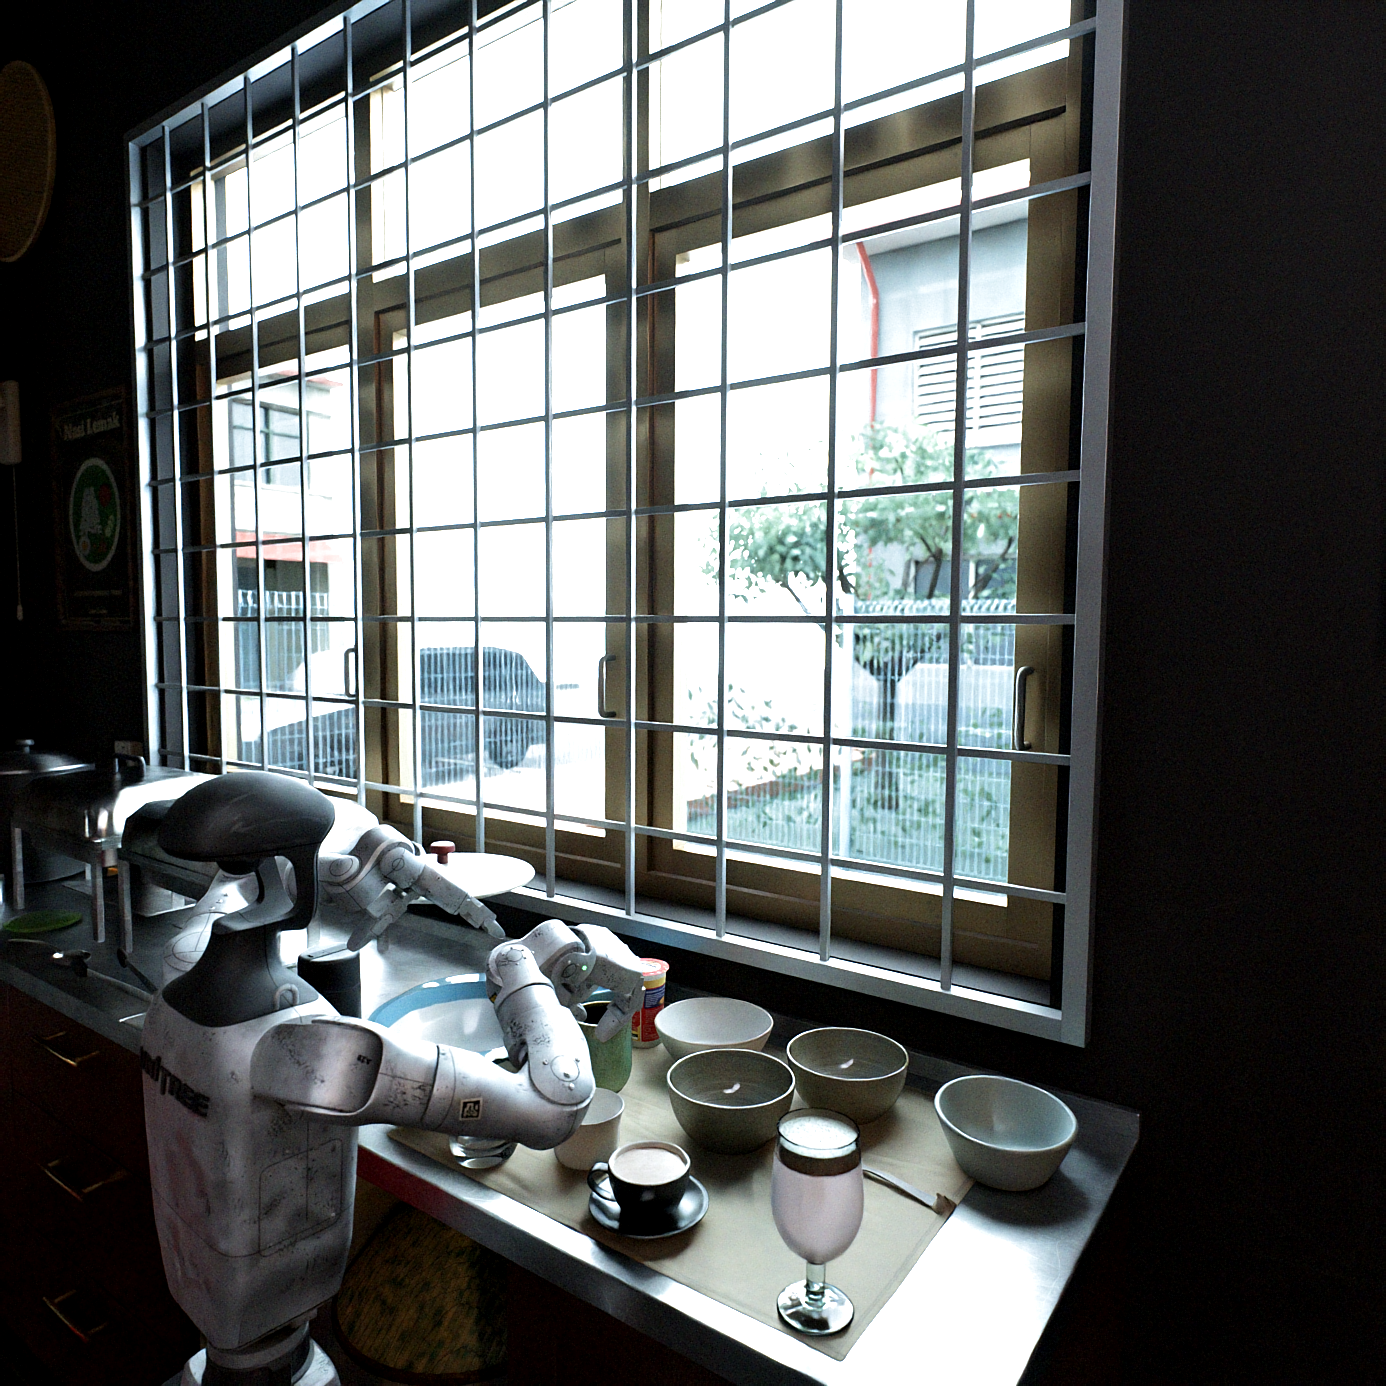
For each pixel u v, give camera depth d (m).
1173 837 1.103
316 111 1.939
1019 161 1.256
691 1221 0.937
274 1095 0.763
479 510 1.718
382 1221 1.596
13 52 2.765
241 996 0.819
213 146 2.339
